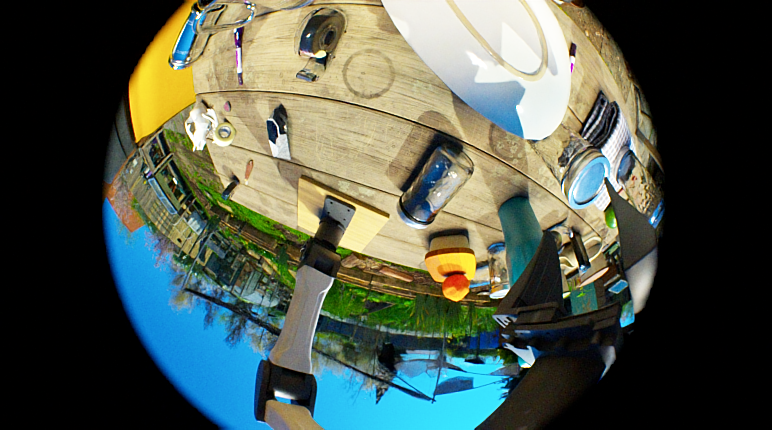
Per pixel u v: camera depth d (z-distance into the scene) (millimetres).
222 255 4511
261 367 124
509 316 73
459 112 200
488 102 97
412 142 250
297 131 270
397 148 263
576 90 100
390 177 308
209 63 150
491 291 318
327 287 286
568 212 254
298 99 225
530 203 273
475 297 2901
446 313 2745
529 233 209
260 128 273
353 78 194
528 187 250
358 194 355
